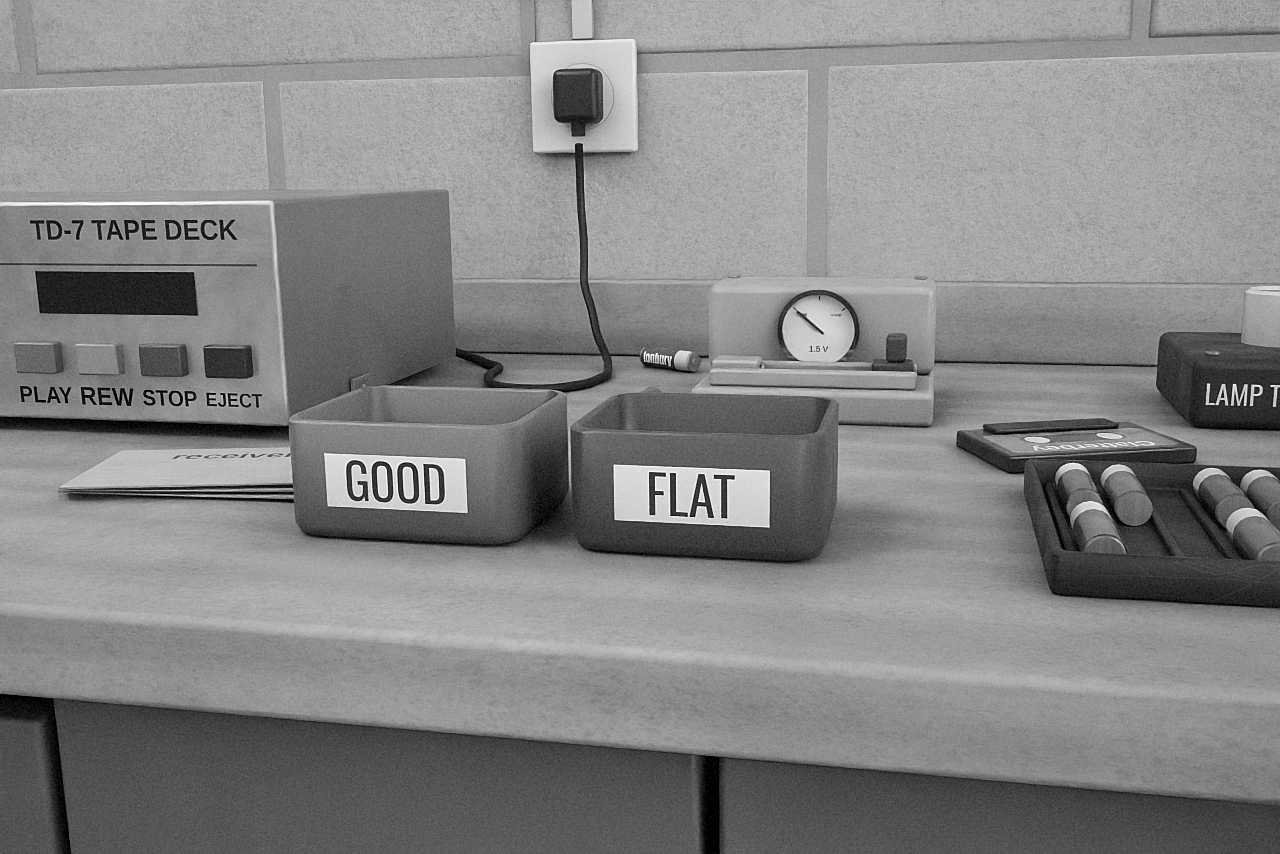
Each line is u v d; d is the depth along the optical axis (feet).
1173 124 2.958
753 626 1.369
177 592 1.503
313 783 1.480
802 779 1.348
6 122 3.607
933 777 1.316
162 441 2.334
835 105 3.111
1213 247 2.993
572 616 1.406
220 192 2.931
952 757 1.256
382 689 1.379
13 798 1.579
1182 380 2.399
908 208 3.123
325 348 2.444
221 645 1.411
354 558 1.624
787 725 1.286
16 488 2.003
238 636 1.404
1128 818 1.280
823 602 1.440
